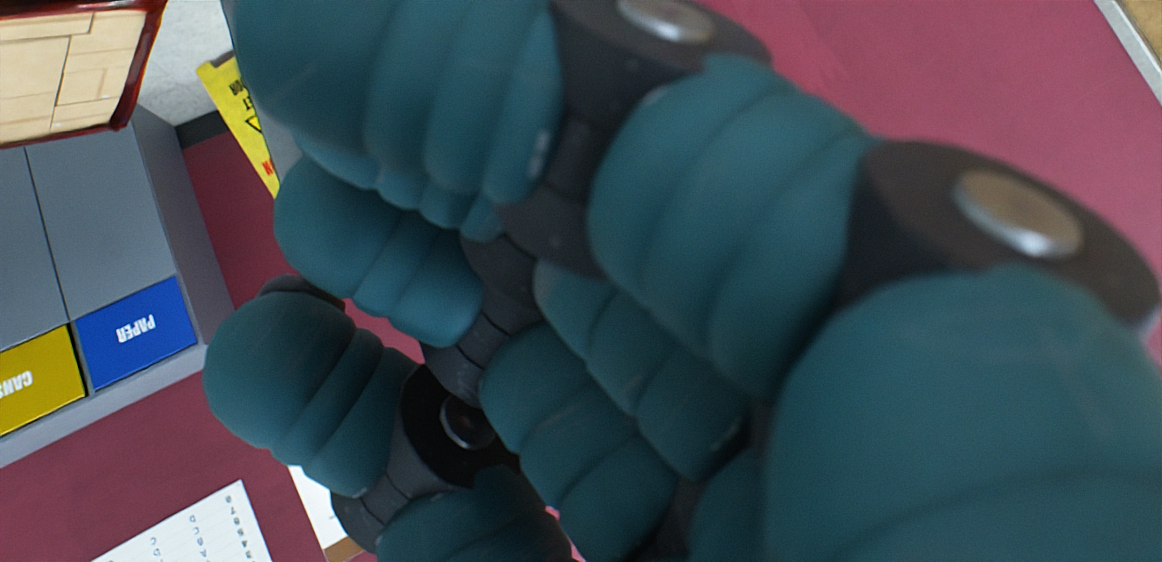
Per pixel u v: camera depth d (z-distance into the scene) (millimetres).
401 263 60
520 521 62
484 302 62
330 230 58
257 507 2226
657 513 54
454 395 67
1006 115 890
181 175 2479
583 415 58
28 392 1877
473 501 61
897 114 1096
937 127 1022
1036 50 807
